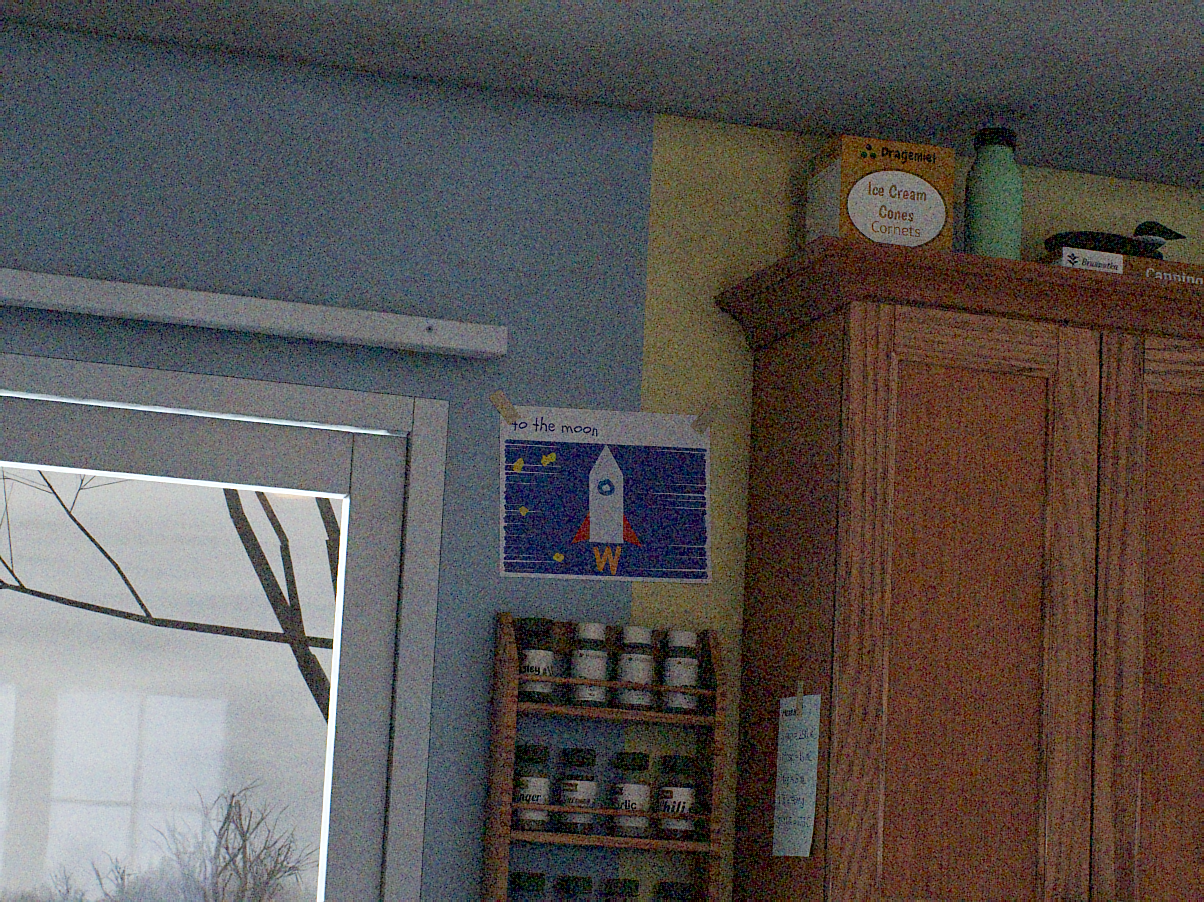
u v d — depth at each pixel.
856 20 3.426
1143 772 3.561
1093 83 3.618
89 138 3.596
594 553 3.715
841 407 3.523
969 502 3.544
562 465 3.720
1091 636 3.556
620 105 3.806
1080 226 4.000
